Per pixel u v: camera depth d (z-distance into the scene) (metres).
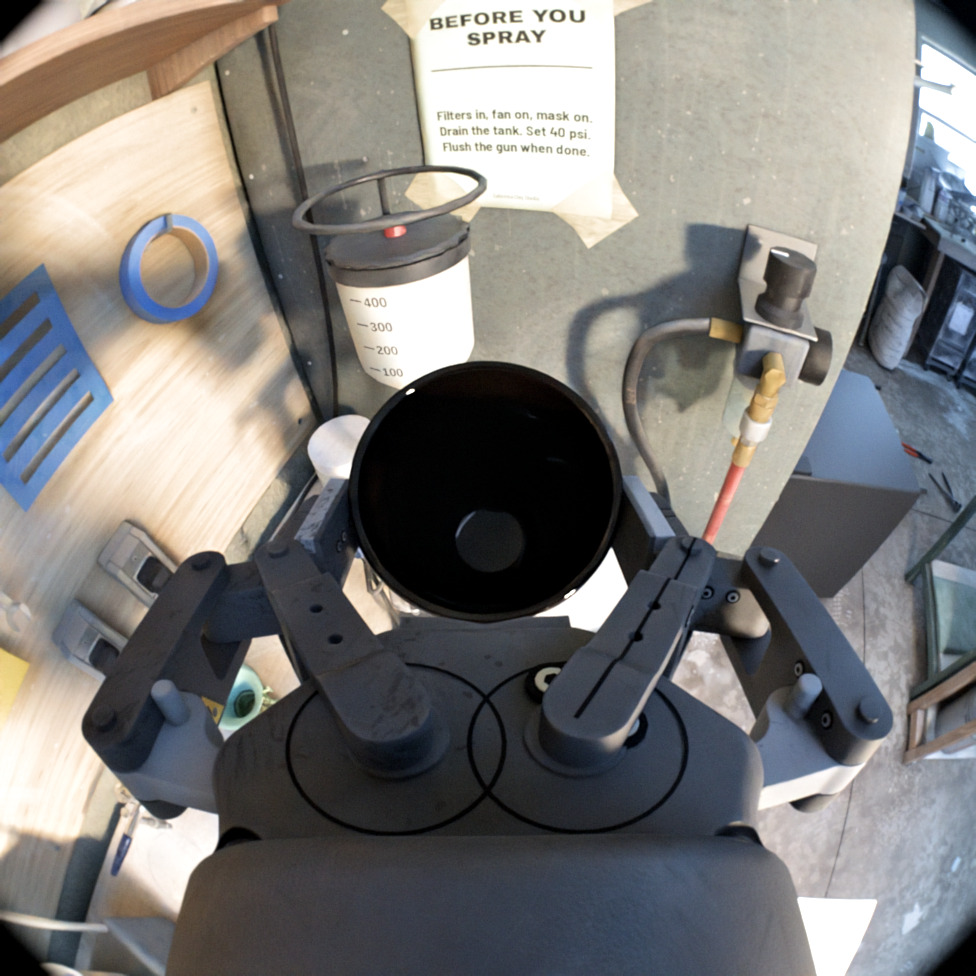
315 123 0.353
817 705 0.066
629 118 0.282
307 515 0.122
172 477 0.461
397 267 0.251
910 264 2.329
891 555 1.454
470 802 0.054
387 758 0.056
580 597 0.558
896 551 1.461
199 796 0.057
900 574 1.397
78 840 0.310
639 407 0.495
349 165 0.384
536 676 0.073
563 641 0.082
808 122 0.223
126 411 0.382
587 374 0.488
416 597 0.127
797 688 0.067
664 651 0.071
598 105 0.280
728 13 0.182
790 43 0.179
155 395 0.414
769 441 0.458
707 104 0.249
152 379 0.405
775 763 0.060
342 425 0.613
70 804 0.305
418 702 0.060
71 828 0.295
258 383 0.563
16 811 0.221
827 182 0.251
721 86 0.233
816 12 0.146
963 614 1.076
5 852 0.179
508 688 0.073
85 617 0.330
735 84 0.227
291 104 0.338
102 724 0.053
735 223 0.314
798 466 0.999
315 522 0.119
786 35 0.175
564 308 0.439
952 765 0.879
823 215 0.273
